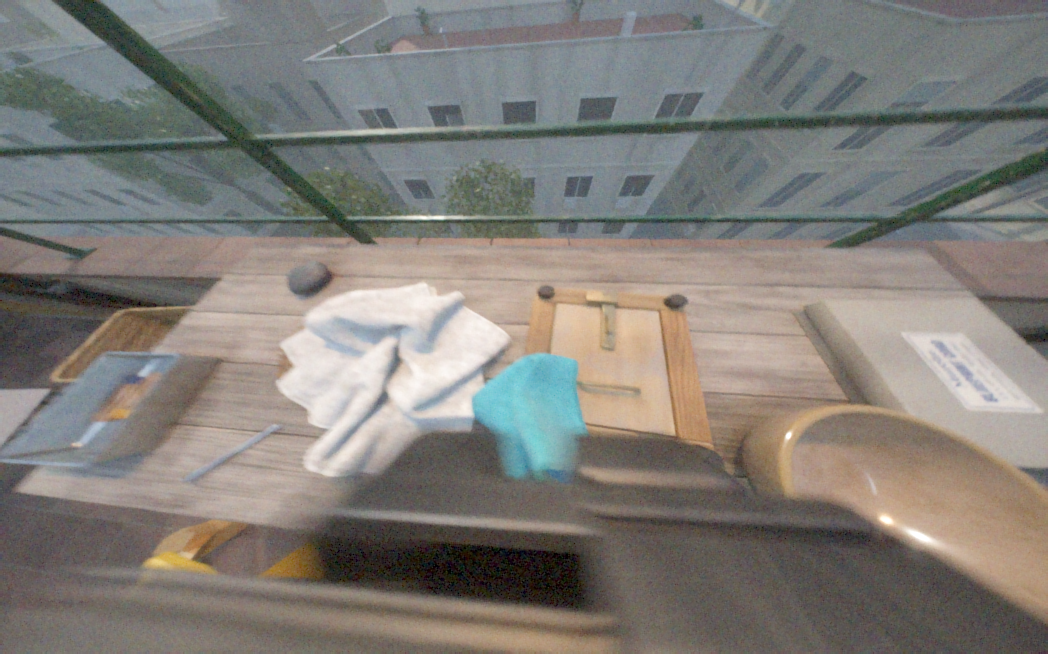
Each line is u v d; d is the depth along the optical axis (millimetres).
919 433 158
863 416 167
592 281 312
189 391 256
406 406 197
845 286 284
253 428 240
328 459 194
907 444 167
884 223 390
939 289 275
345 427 200
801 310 260
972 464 148
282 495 209
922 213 352
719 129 260
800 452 195
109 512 796
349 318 228
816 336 245
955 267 493
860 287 282
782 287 288
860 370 209
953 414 179
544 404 189
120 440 213
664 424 196
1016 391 184
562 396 209
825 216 380
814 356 242
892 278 285
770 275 298
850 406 160
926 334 211
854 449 188
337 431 198
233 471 221
